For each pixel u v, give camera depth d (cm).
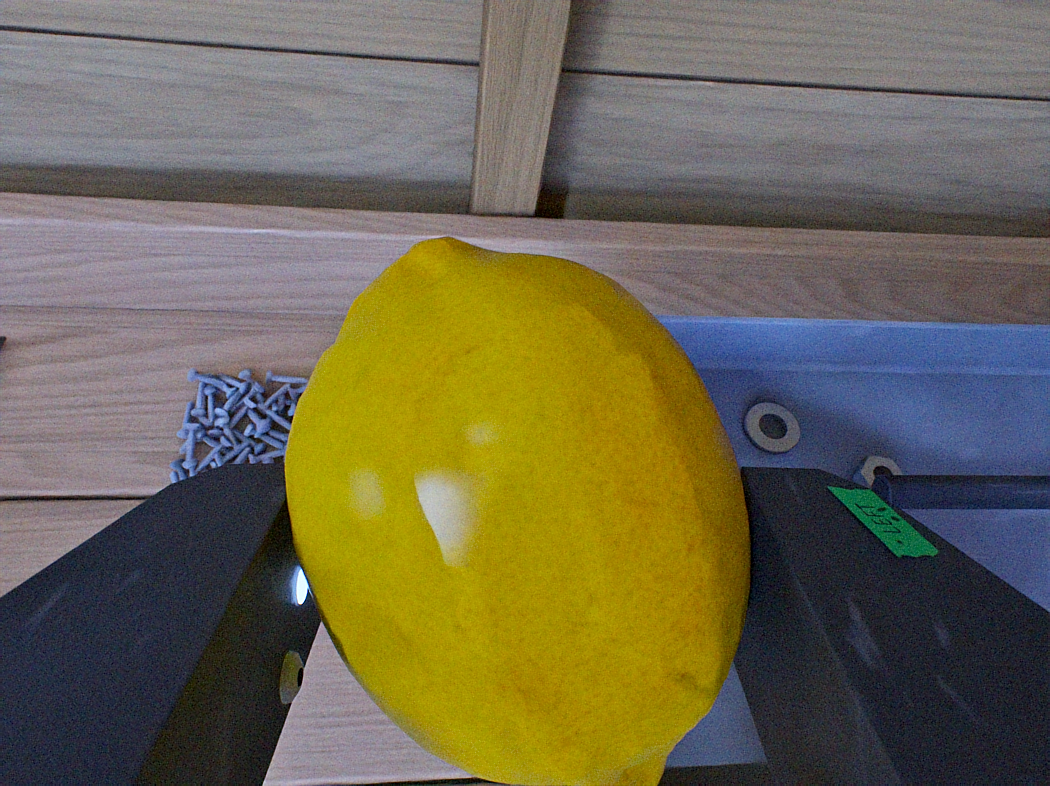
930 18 35.6
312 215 38.4
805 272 42.4
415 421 7.3
